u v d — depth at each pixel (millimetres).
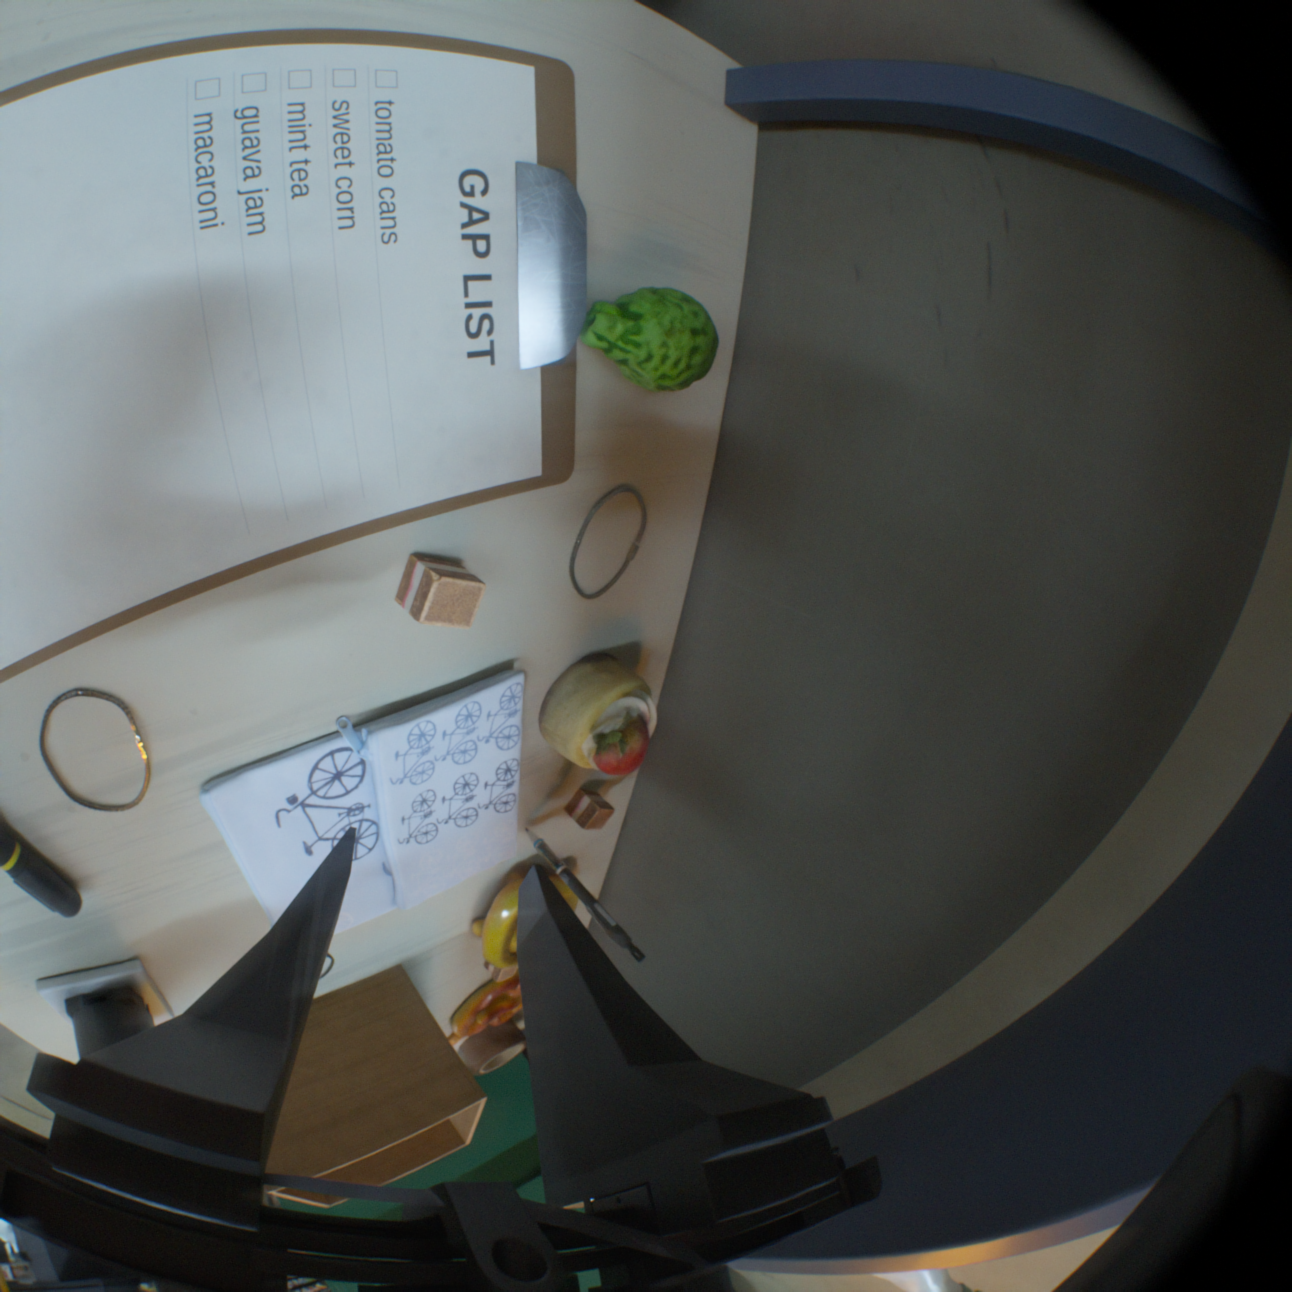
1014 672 218
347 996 423
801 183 208
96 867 229
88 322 118
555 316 211
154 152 93
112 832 227
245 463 182
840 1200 64
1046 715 204
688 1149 59
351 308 171
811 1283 434
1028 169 97
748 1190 52
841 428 267
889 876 316
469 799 359
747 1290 610
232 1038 57
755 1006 464
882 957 328
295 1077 349
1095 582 165
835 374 256
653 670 434
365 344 183
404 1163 480
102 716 199
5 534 135
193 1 54
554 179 169
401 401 205
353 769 295
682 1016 579
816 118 162
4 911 199
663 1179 60
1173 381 90
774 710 375
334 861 102
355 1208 746
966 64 77
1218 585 99
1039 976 212
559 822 479
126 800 225
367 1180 452
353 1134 319
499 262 189
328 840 314
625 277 229
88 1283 1440
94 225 98
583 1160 79
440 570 247
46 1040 252
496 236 181
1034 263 127
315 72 100
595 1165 75
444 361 205
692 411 306
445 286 185
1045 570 189
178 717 224
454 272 183
